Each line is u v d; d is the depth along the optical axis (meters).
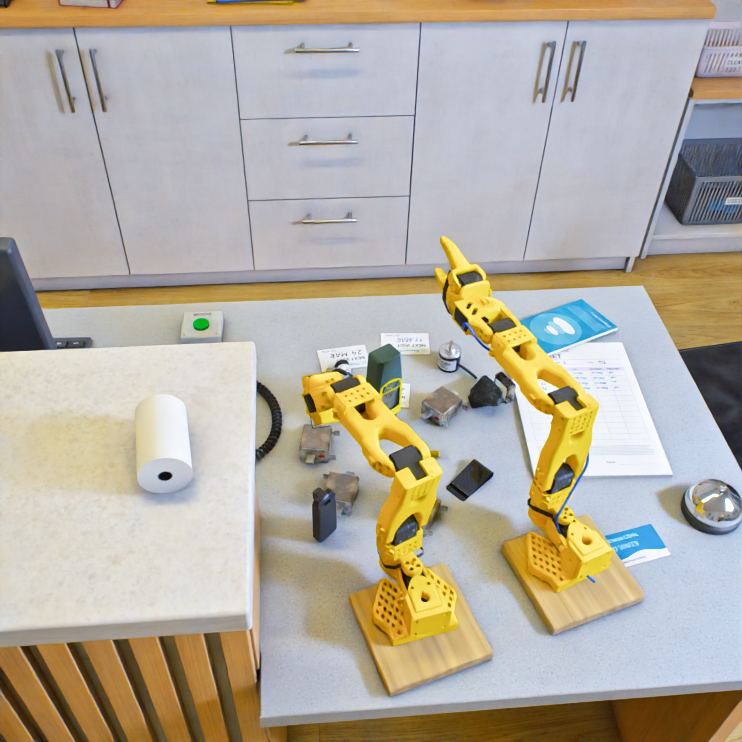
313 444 1.213
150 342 1.412
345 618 1.043
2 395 0.815
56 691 0.987
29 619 0.641
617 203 2.590
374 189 2.477
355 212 2.529
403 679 0.969
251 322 1.455
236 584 0.667
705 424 1.298
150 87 2.196
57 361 0.852
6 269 0.861
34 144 2.281
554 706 1.721
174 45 2.123
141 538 0.697
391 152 2.395
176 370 0.845
